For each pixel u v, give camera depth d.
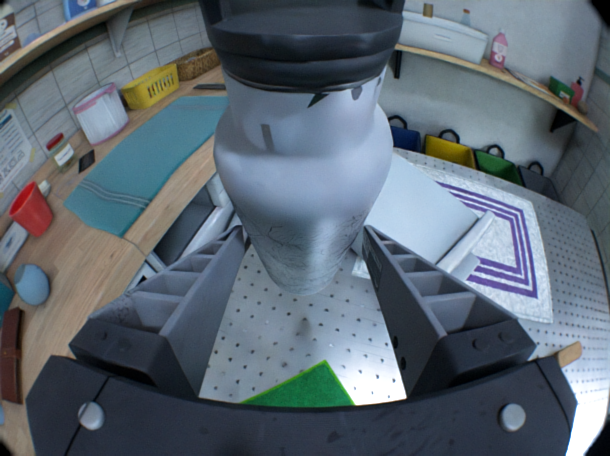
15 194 0.434
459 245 0.307
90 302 0.277
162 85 0.720
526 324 0.301
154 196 0.402
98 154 0.554
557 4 0.340
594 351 0.201
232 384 0.308
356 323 0.357
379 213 0.375
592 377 0.167
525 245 0.398
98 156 0.546
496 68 0.745
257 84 0.053
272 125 0.063
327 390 0.295
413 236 0.343
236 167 0.080
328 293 0.392
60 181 0.504
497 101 0.983
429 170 0.558
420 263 0.095
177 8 0.774
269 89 0.053
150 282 0.079
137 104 0.700
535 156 1.053
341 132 0.066
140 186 0.423
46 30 0.316
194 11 0.868
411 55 1.045
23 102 0.368
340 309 0.374
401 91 1.228
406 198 0.391
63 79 0.481
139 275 0.399
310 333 0.353
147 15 0.664
